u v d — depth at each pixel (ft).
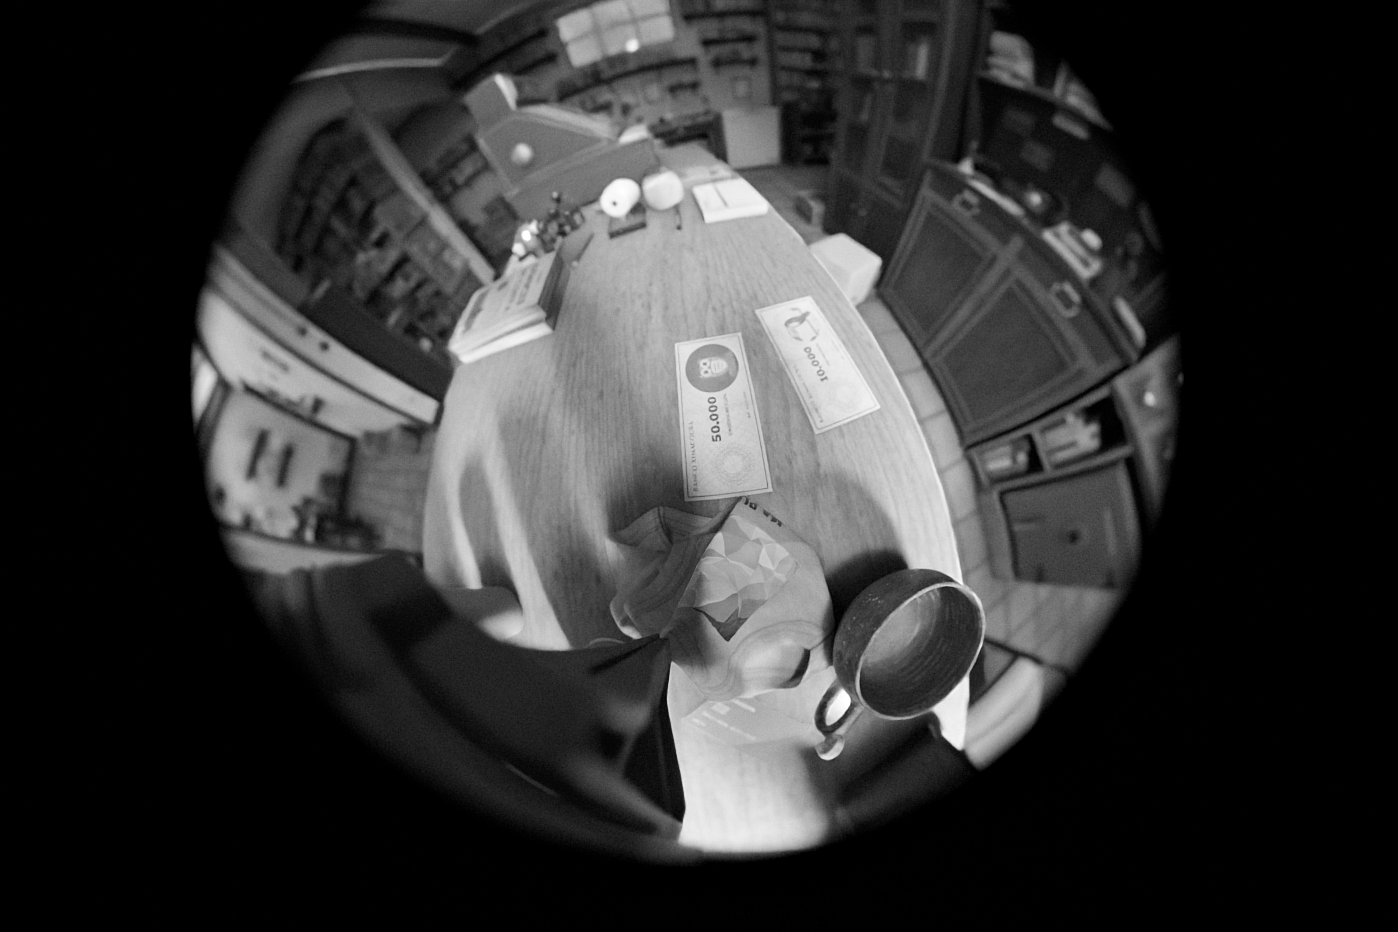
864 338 0.704
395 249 4.206
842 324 0.747
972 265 1.928
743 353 0.765
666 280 1.021
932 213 2.268
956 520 2.159
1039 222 0.910
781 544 0.447
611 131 1.489
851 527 0.468
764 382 0.708
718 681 0.239
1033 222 0.924
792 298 0.841
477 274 7.557
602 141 1.350
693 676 0.252
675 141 9.053
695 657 0.252
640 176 1.657
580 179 1.573
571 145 1.318
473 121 5.521
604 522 0.596
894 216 3.183
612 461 0.681
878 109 2.131
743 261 0.991
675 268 1.052
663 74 6.093
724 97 7.215
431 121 4.451
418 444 5.093
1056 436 0.987
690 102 7.382
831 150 7.941
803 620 0.357
